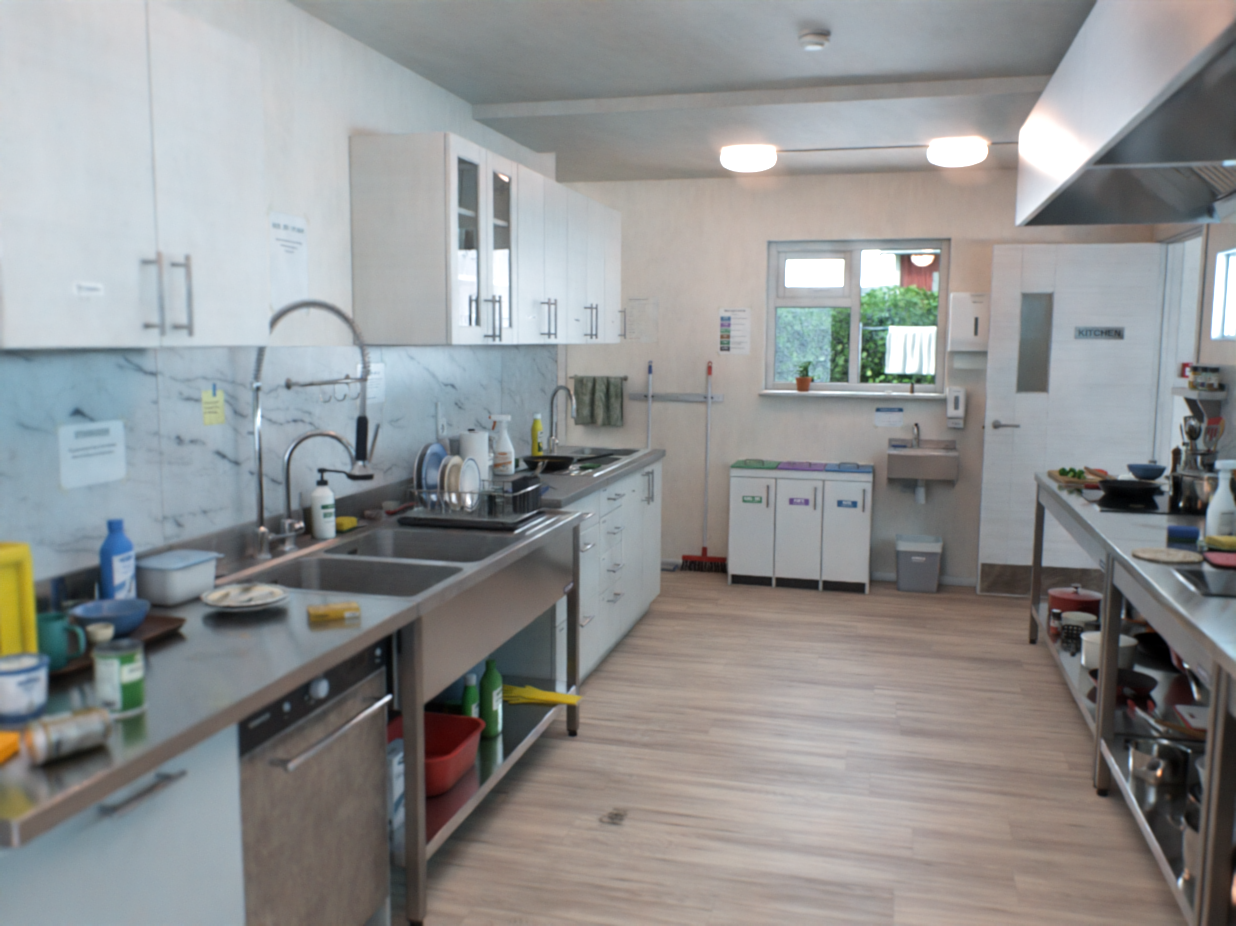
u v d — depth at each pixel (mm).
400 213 3501
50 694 1850
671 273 6655
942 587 6367
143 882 1711
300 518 3190
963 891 2850
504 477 4470
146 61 2072
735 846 3093
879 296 11373
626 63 3819
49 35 1835
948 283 6332
